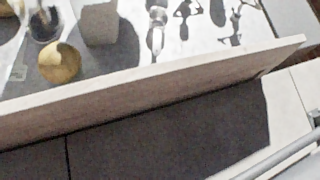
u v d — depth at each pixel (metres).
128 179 0.446
